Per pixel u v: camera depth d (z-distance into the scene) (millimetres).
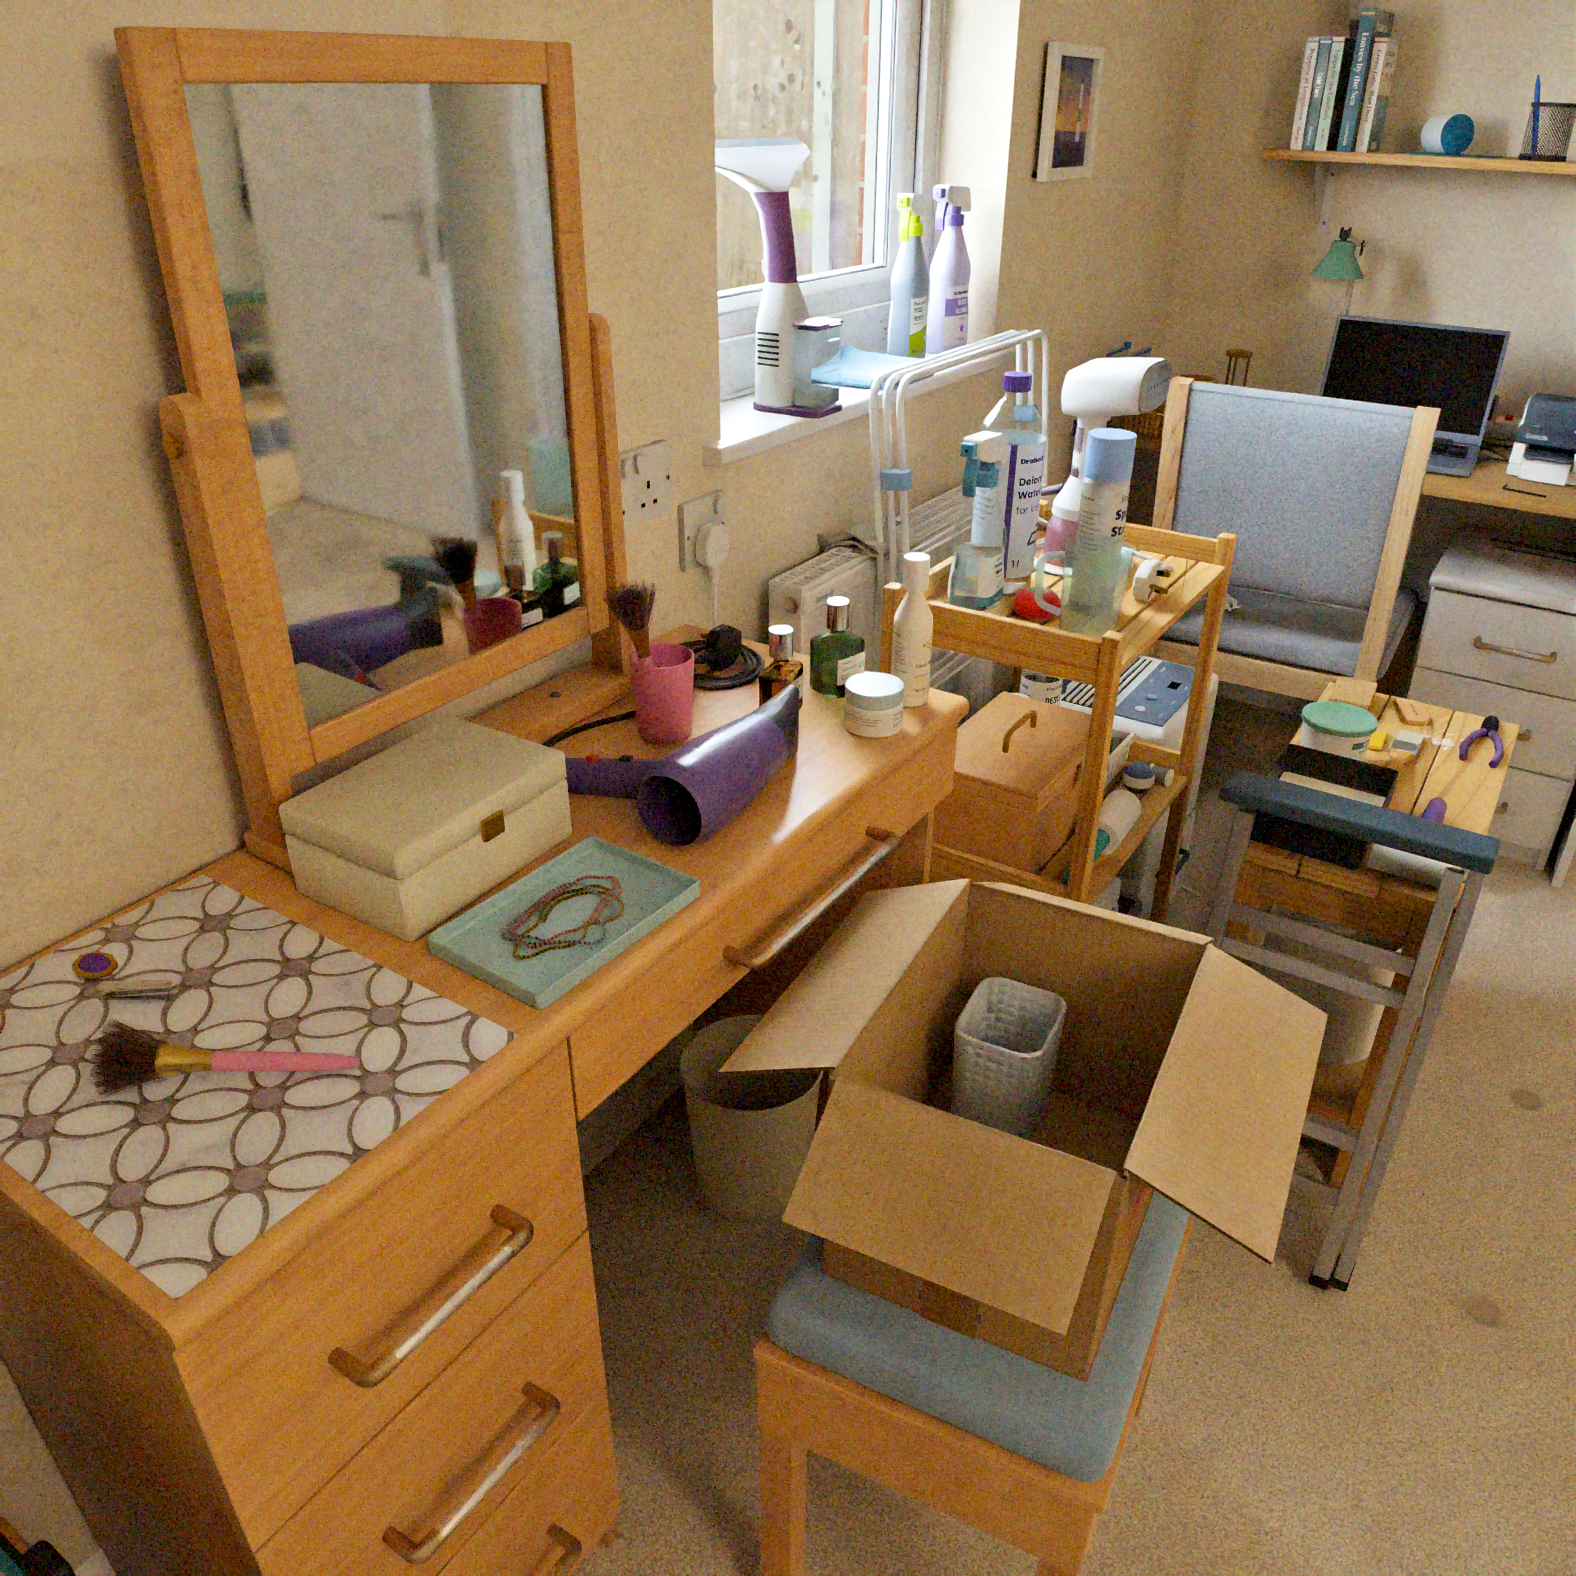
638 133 1291
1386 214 2532
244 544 959
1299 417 1999
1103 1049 1181
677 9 1286
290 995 924
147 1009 907
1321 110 2377
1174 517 2203
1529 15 2264
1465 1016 2058
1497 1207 1697
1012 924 1167
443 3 1051
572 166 1131
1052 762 1619
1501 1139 1810
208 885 1051
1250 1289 1581
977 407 2156
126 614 970
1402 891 1488
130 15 844
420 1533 952
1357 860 1518
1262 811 1469
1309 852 1548
